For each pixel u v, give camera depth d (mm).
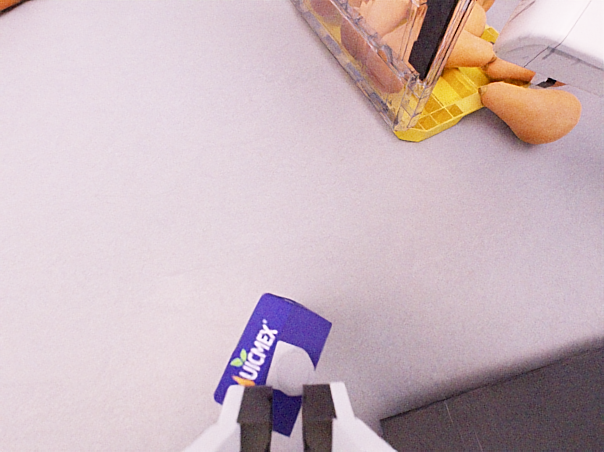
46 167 301
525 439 209
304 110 357
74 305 253
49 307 251
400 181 328
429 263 293
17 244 269
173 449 220
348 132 349
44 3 395
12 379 229
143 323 252
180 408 230
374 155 339
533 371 229
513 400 218
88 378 233
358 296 275
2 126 316
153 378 237
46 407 224
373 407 241
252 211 300
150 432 223
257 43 396
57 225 279
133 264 270
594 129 382
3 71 345
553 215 326
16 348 237
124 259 271
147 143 322
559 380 226
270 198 307
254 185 312
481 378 255
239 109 350
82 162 307
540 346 270
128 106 339
